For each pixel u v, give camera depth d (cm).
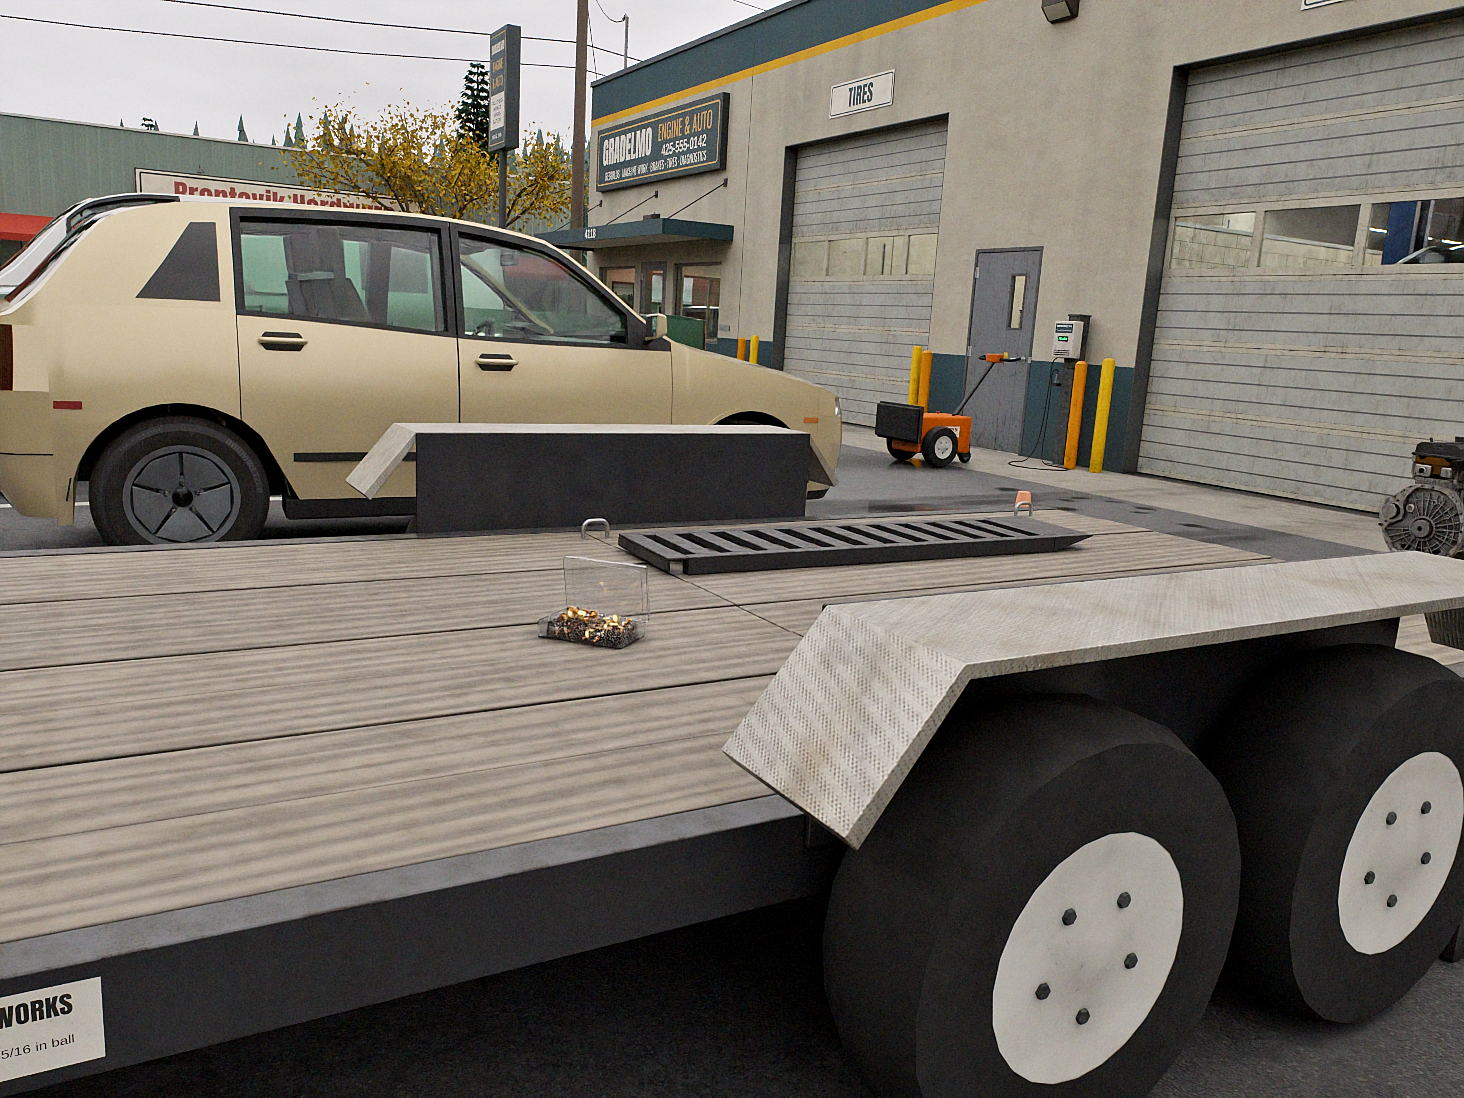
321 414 440.1
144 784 149.6
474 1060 172.8
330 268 467.5
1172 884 155.9
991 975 139.8
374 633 224.0
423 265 758.0
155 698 181.9
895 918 136.5
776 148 1533.0
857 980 140.6
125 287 405.2
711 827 145.7
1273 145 921.2
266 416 430.3
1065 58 1081.1
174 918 117.2
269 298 708.4
